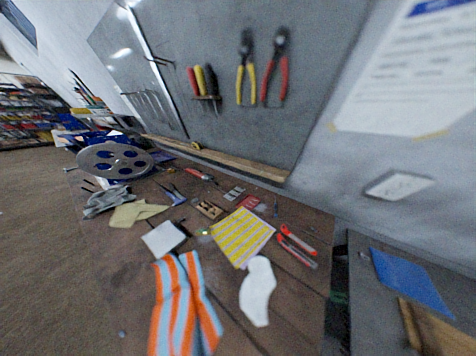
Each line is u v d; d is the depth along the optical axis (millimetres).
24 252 1002
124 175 692
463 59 179
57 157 2776
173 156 1097
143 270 352
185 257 381
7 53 3260
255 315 272
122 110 1214
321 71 250
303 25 223
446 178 275
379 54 214
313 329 263
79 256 982
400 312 328
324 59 237
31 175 2069
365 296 355
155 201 604
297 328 264
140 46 474
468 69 182
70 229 1192
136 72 605
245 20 261
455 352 270
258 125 425
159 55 453
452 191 284
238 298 303
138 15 389
